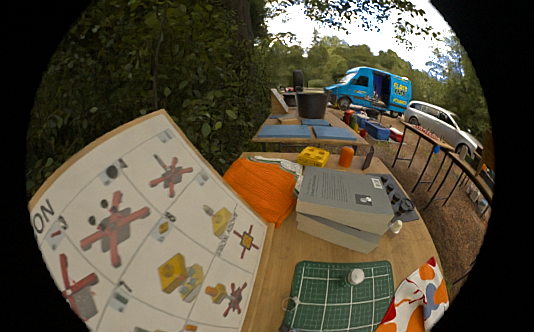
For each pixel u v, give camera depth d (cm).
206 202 18.3
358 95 513.7
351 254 19.7
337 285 15.2
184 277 10.5
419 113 254.9
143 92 89.3
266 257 20.7
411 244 14.9
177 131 18.8
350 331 6.8
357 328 6.8
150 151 13.9
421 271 8.2
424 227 15.9
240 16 158.9
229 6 141.4
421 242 13.5
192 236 14.2
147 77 66.1
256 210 28.8
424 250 11.4
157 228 11.1
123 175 9.9
